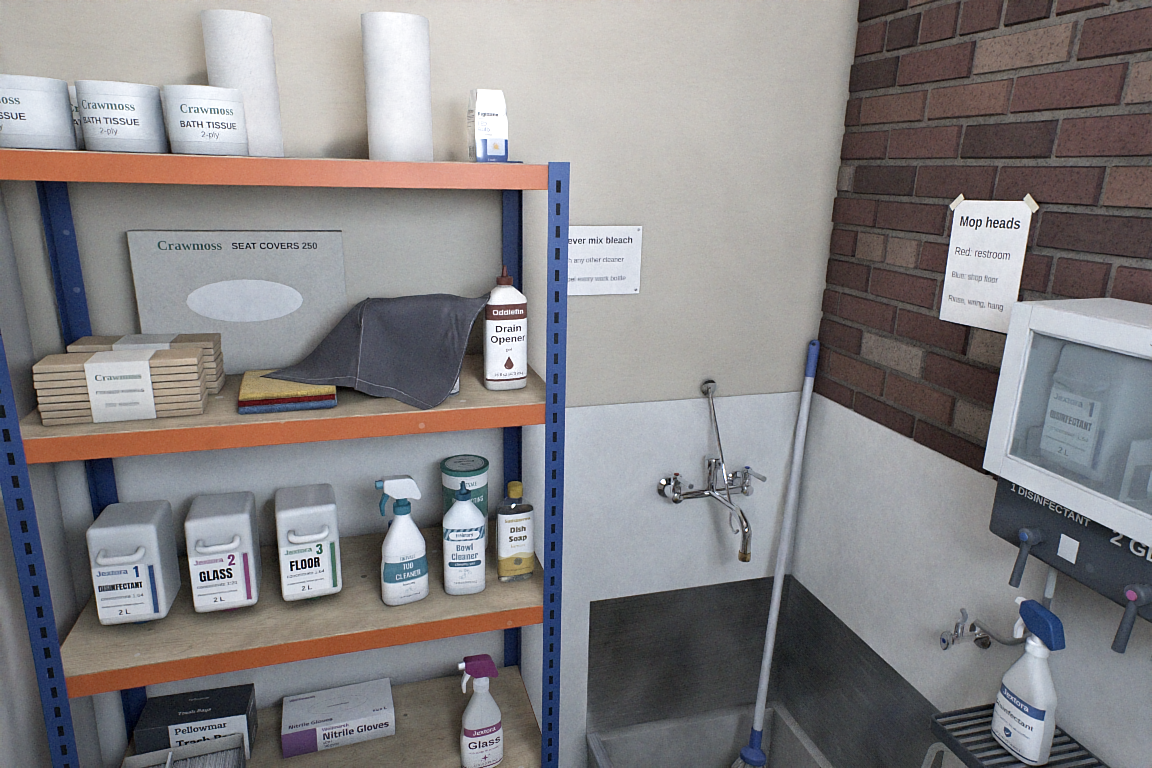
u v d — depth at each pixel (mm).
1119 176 1233
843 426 1932
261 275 1518
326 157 1578
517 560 1595
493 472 1869
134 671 1338
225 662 1379
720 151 1809
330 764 1686
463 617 1488
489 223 1705
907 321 1700
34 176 1103
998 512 1298
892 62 1703
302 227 1601
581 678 2110
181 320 1501
